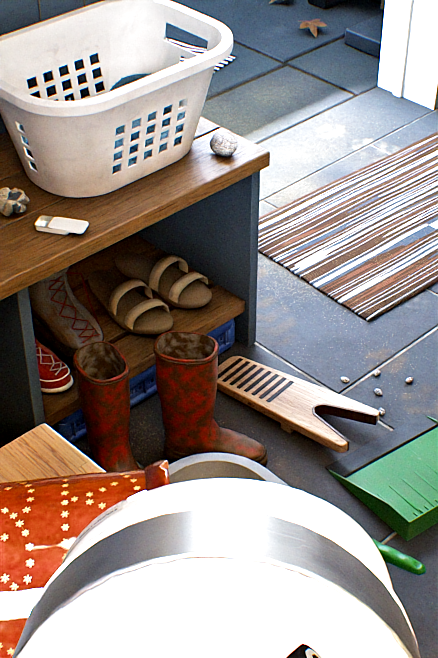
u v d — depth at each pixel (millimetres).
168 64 2081
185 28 2026
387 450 2106
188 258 2360
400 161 2928
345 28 3580
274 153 2963
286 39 3511
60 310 2122
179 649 155
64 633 178
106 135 1836
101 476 647
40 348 2069
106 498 623
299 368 2297
